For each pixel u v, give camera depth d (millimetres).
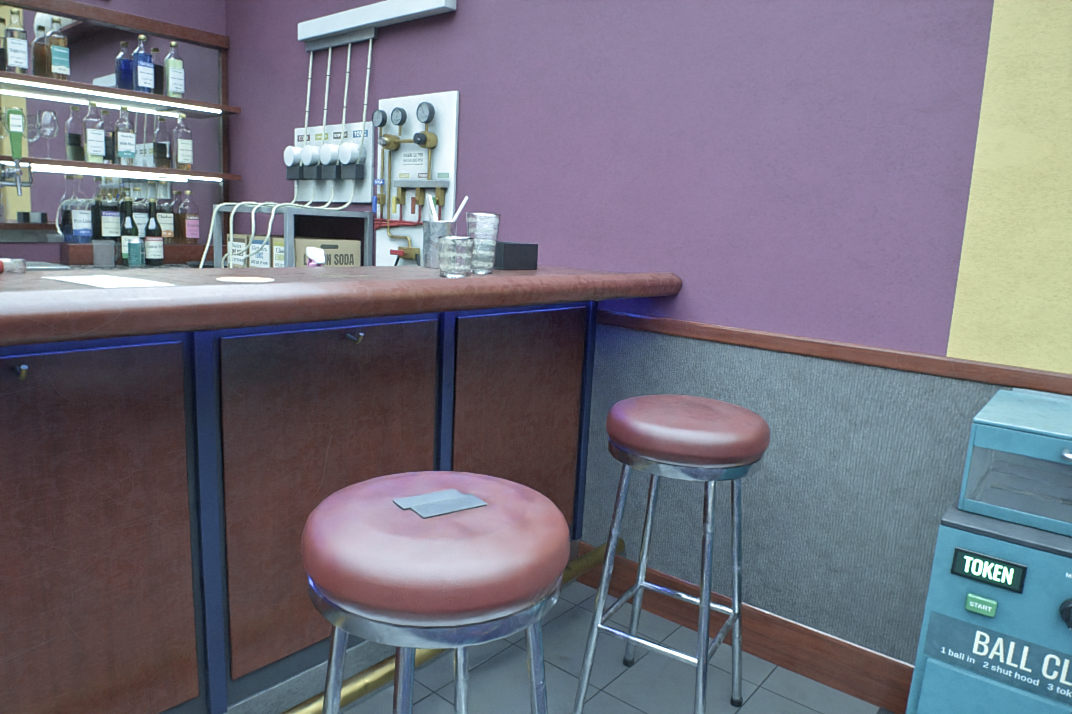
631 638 1620
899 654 1783
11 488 1096
